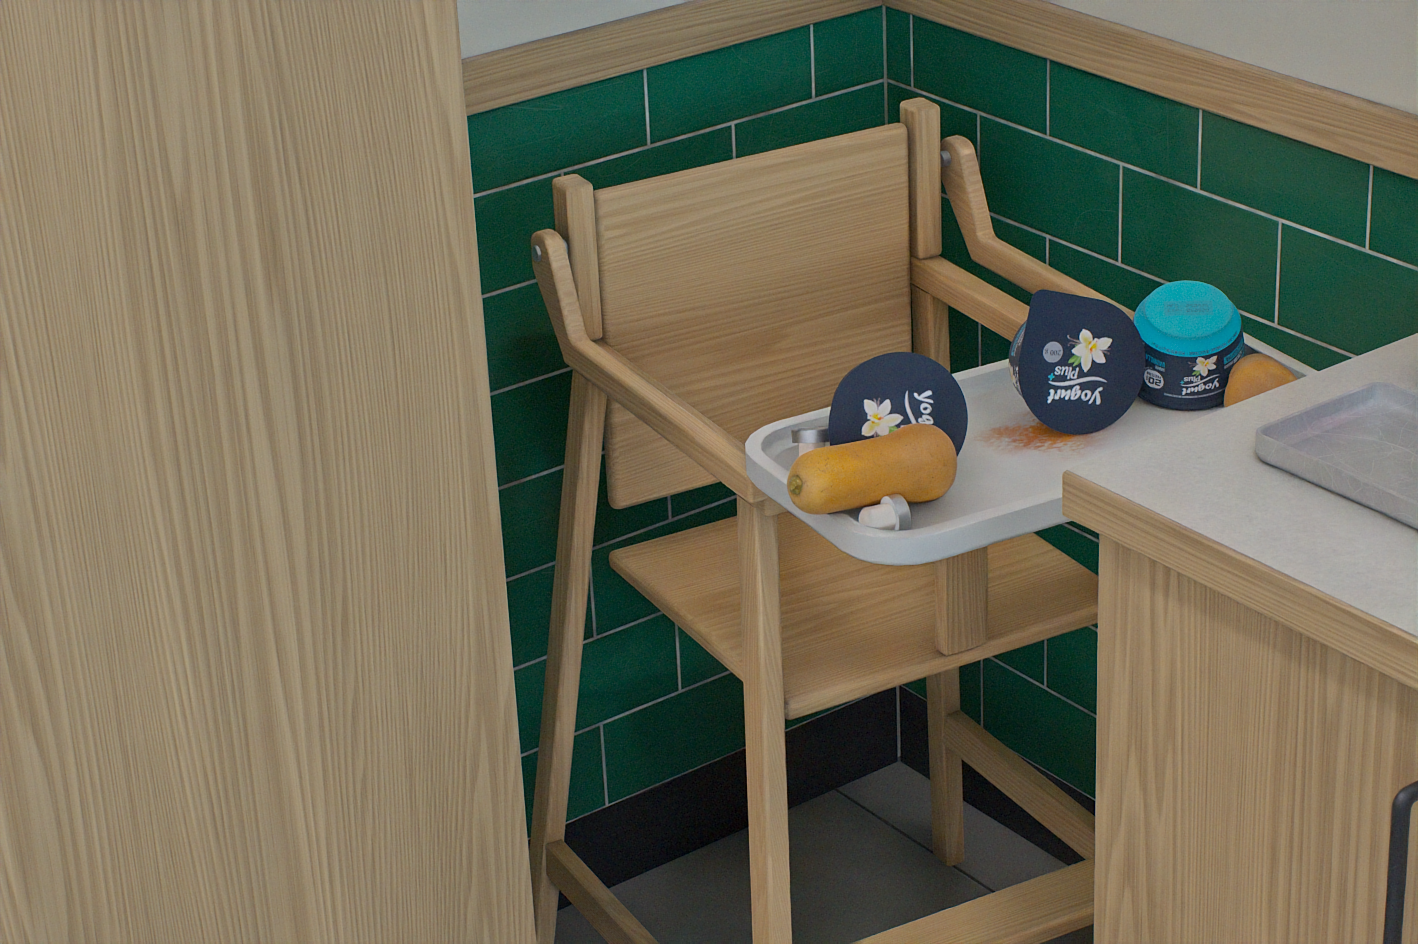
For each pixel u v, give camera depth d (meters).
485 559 2.188
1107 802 2.012
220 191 1.952
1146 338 2.292
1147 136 2.680
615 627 2.998
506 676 2.238
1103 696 1.981
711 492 3.016
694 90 2.832
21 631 1.972
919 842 3.167
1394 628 1.706
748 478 2.262
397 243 2.049
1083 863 2.613
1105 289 2.791
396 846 2.228
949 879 3.100
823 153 2.629
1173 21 2.620
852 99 2.955
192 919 2.136
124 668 2.030
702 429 2.337
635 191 2.551
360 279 2.041
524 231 2.767
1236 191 2.607
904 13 2.917
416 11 1.997
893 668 2.453
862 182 2.661
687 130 2.843
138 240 1.928
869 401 2.178
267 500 2.055
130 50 1.879
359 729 2.170
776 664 2.373
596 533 2.942
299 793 2.156
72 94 1.865
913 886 3.092
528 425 2.845
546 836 2.817
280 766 2.138
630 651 3.021
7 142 1.850
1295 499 1.860
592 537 2.664
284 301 2.010
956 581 2.438
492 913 2.309
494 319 2.779
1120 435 2.267
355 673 2.151
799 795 3.239
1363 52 2.447
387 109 2.009
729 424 2.689
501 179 2.731
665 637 3.044
